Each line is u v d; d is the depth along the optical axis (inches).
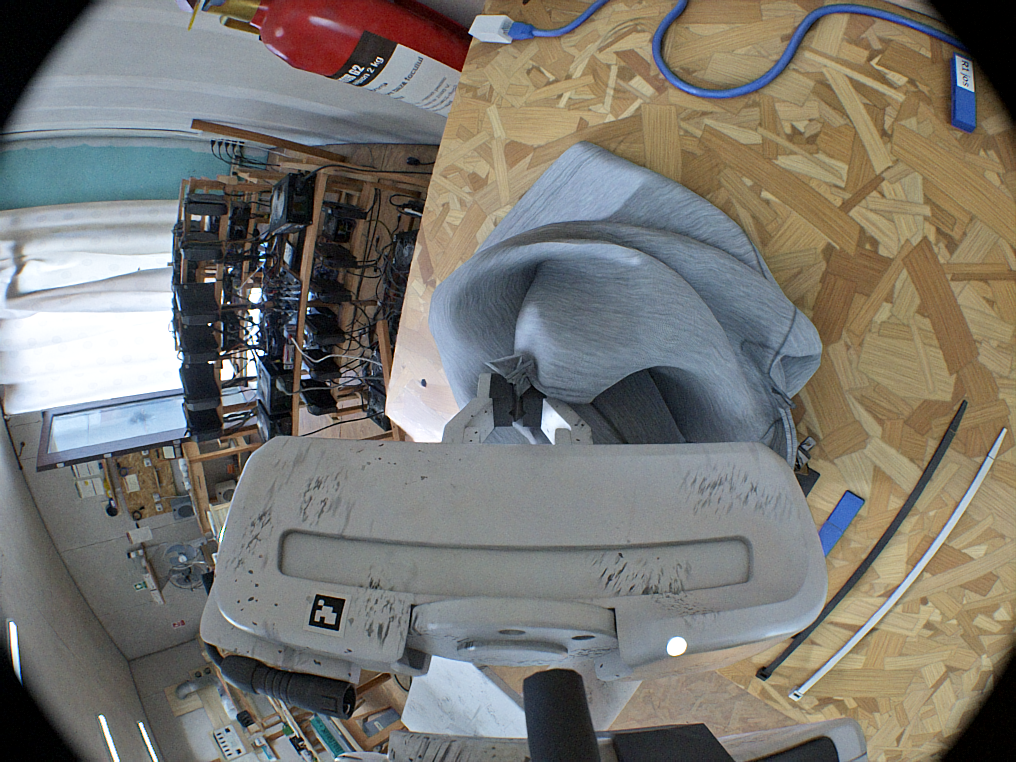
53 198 59.56
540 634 3.37
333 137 65.62
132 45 13.42
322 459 5.11
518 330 6.90
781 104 5.94
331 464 5.06
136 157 75.59
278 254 48.17
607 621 3.50
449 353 7.71
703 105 7.02
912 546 5.31
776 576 3.68
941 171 4.10
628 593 3.91
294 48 10.34
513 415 7.11
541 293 6.42
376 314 71.24
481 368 7.86
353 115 41.68
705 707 39.16
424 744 2.52
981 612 3.90
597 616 3.45
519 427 7.23
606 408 6.68
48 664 46.33
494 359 7.59
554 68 9.13
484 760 2.30
